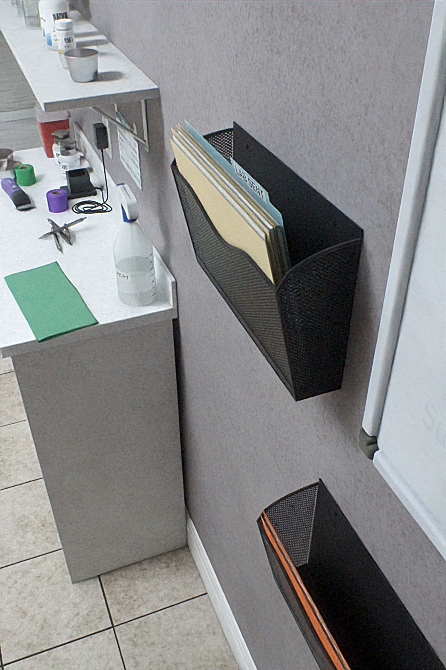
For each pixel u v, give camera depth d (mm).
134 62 1353
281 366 802
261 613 1427
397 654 813
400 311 610
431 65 480
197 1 943
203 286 1258
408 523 717
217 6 879
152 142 1366
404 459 670
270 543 897
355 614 913
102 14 1525
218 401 1351
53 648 1787
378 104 589
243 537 1419
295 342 750
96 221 1816
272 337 763
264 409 1088
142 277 1441
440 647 712
